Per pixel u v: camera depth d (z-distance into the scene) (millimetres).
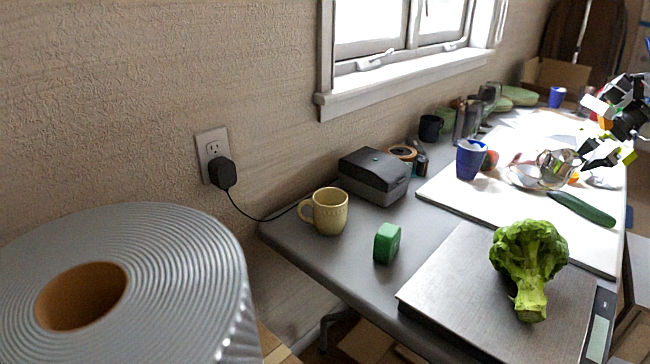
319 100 806
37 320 220
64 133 446
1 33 338
